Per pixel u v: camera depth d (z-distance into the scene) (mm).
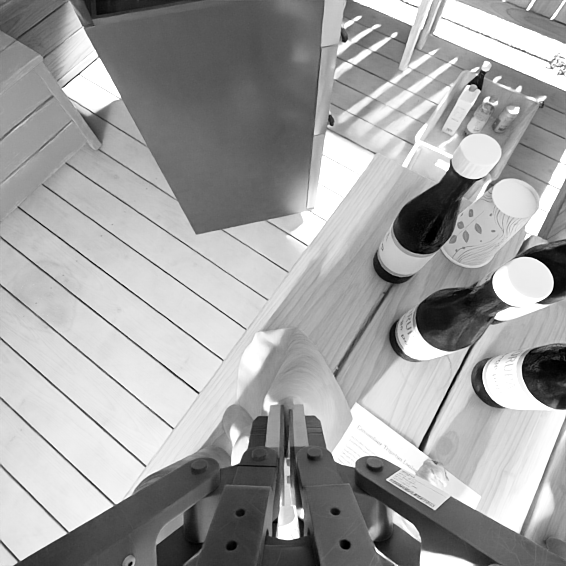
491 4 1682
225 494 84
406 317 373
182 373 1261
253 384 415
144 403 1229
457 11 1914
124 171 1571
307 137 1027
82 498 1128
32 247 1445
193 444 394
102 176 1563
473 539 75
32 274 1402
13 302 1363
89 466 1160
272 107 895
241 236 1449
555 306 445
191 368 1266
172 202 1511
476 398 408
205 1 635
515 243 476
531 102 1496
